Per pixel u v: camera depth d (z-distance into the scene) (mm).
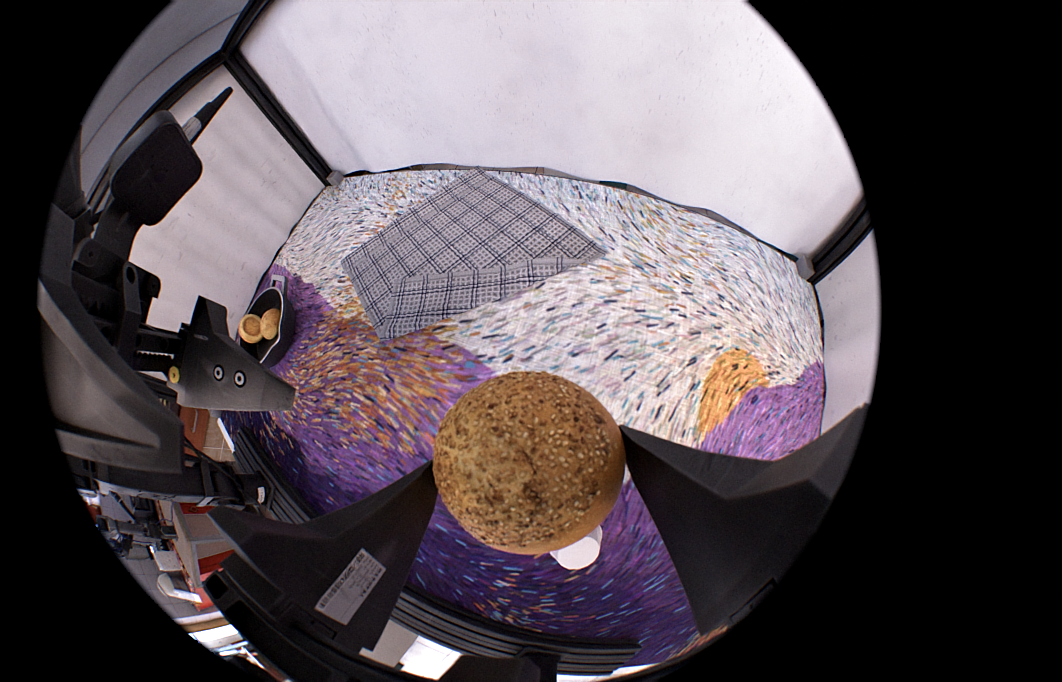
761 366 177
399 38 245
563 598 151
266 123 428
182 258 354
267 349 460
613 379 267
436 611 160
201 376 73
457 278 386
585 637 93
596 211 369
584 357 290
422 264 421
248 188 479
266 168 504
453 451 72
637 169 332
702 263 273
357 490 294
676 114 193
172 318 349
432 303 378
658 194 339
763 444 130
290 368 426
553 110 314
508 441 66
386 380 356
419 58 281
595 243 344
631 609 100
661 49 121
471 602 178
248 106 351
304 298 493
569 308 321
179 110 181
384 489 67
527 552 53
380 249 470
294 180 606
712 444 178
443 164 1788
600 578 152
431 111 400
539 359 307
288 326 430
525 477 58
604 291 314
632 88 205
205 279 432
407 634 265
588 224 364
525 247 377
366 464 309
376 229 505
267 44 221
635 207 350
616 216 354
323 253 536
